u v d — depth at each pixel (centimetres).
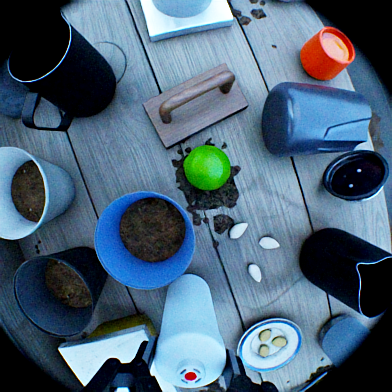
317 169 28.7
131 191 28.7
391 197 109.7
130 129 28.1
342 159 27.4
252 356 29.7
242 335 30.6
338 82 27.7
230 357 16.2
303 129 19.9
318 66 23.9
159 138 28.2
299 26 26.9
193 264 29.6
